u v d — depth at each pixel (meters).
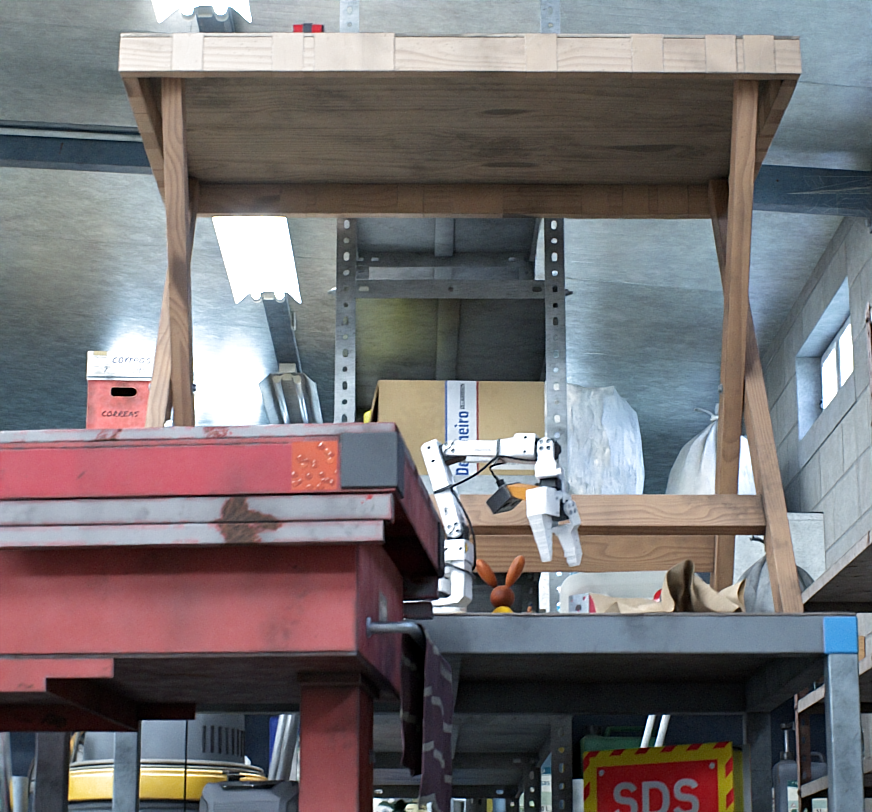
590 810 3.087
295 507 2.083
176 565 2.126
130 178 7.367
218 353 9.509
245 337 9.218
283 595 2.107
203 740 3.749
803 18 5.693
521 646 2.694
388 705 3.373
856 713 2.673
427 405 3.620
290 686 2.334
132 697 2.446
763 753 3.354
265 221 7.217
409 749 2.235
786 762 6.894
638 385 9.454
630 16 5.777
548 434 3.558
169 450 2.107
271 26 6.036
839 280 7.237
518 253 4.583
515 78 3.176
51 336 9.458
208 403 10.425
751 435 3.137
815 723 7.327
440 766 2.293
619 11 5.752
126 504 2.102
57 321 9.212
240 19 6.005
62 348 9.644
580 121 3.342
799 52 3.026
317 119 3.336
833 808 2.649
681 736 7.315
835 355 7.772
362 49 3.025
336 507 2.078
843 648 2.694
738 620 2.703
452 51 3.024
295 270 7.722
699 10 5.702
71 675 2.111
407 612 2.542
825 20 5.692
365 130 3.381
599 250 7.709
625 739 7.058
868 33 5.746
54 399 10.606
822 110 6.290
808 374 8.082
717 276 7.882
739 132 3.078
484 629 2.700
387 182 3.612
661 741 6.206
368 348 4.043
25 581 2.139
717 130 3.375
